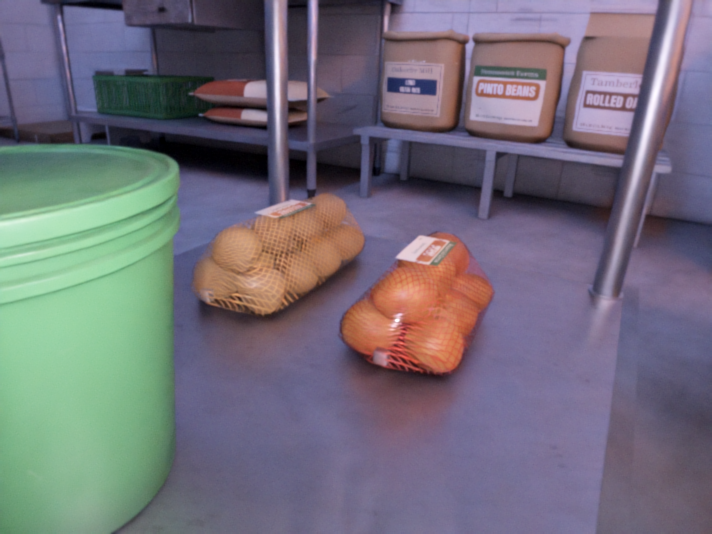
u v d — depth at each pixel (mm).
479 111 1934
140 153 379
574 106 1761
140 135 3365
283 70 894
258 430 441
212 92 2391
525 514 364
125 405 305
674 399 898
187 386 496
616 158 1654
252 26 2411
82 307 256
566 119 1814
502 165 2367
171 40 3168
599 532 628
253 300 621
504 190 2304
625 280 1422
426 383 516
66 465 285
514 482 393
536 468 408
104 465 306
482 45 1855
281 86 902
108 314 272
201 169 2634
